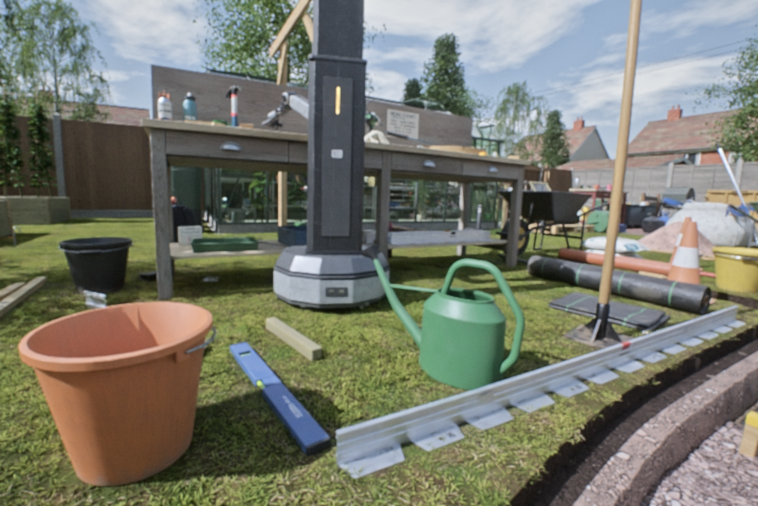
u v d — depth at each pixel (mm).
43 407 835
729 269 2250
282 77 3619
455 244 2649
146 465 634
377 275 1661
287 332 1274
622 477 768
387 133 2304
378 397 947
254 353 1136
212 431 785
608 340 1351
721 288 2317
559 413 891
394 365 1109
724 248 2421
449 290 1136
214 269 2453
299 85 6396
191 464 681
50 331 666
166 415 639
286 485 644
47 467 651
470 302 993
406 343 1309
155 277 2090
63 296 1679
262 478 655
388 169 2222
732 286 2252
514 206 2825
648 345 1243
